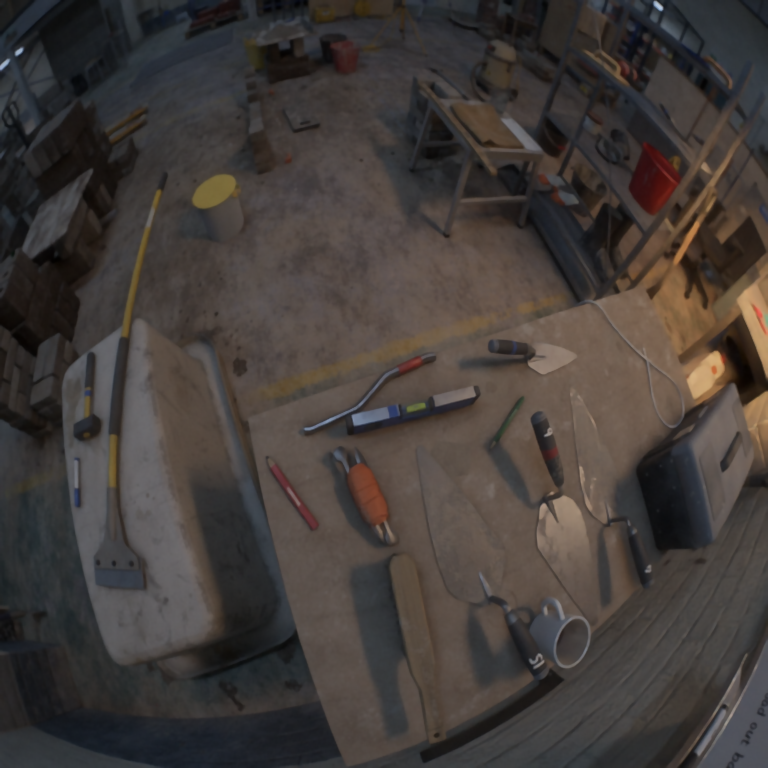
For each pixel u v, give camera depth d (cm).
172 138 214.3
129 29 405.1
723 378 125.9
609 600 47.1
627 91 80.0
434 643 45.7
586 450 57.7
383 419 54.1
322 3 327.2
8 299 84.1
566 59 101.8
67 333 137.6
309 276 160.5
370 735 39.4
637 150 275.4
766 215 119.0
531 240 179.9
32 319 105.0
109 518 65.4
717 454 39.5
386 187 187.3
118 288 156.4
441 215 180.8
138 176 196.0
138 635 58.7
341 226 173.4
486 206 187.3
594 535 51.9
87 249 153.8
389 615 47.3
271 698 95.7
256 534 112.2
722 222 200.5
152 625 60.4
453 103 140.3
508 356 64.2
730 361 115.7
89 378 79.5
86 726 57.8
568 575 49.3
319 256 165.2
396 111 226.0
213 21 363.7
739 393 136.8
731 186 158.8
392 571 43.1
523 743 41.7
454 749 49.7
